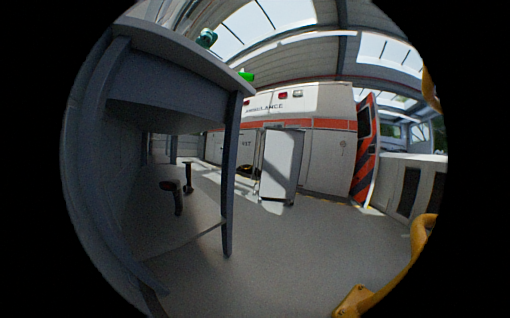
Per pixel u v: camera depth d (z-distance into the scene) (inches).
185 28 21.48
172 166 34.56
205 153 136.91
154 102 5.26
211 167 93.53
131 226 4.70
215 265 11.05
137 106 4.61
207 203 15.82
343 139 44.63
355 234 15.29
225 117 12.39
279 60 76.23
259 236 20.84
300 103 60.04
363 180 33.04
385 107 63.88
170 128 17.24
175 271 6.81
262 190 38.87
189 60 5.63
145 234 5.12
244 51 68.26
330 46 39.74
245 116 90.32
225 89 11.40
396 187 14.18
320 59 59.14
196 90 8.27
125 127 10.06
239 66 91.75
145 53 2.67
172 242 6.12
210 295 4.81
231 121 11.84
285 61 75.99
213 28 37.99
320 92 50.86
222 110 11.76
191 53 4.86
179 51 4.25
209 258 12.31
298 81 101.07
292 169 37.07
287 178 37.49
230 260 12.92
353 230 17.20
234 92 11.75
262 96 78.91
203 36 10.20
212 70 7.58
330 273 7.47
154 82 4.65
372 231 12.85
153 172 23.04
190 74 7.13
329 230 20.54
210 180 58.11
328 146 50.42
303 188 59.24
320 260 11.50
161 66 4.52
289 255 14.56
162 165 32.69
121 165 8.95
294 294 5.42
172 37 2.75
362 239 12.24
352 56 37.21
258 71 100.07
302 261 12.41
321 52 50.44
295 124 62.99
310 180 56.78
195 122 11.93
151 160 36.19
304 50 55.26
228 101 12.28
